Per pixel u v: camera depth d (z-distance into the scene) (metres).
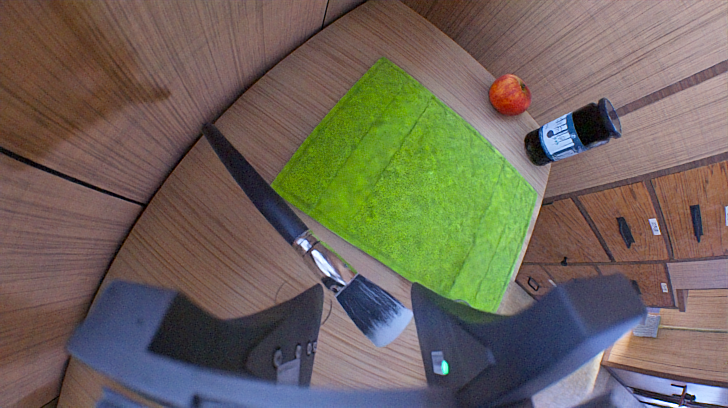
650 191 0.350
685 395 0.659
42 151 0.067
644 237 0.437
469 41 0.400
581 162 0.447
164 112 0.160
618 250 0.544
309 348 0.103
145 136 0.154
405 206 0.282
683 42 0.132
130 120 0.129
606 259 0.611
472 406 0.056
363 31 0.312
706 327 0.729
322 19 0.278
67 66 0.059
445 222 0.295
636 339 1.316
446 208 0.298
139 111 0.132
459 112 0.337
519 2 0.279
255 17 0.175
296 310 0.089
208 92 0.198
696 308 0.895
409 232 0.279
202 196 0.223
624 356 1.330
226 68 0.197
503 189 0.334
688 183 0.258
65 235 0.108
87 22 0.055
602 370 1.526
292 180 0.250
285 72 0.268
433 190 0.296
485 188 0.323
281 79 0.266
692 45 0.123
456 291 0.286
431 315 0.099
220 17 0.141
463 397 0.063
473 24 0.364
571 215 0.593
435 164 0.304
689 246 0.324
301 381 0.089
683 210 0.298
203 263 0.214
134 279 0.187
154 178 0.198
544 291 1.098
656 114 0.244
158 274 0.197
